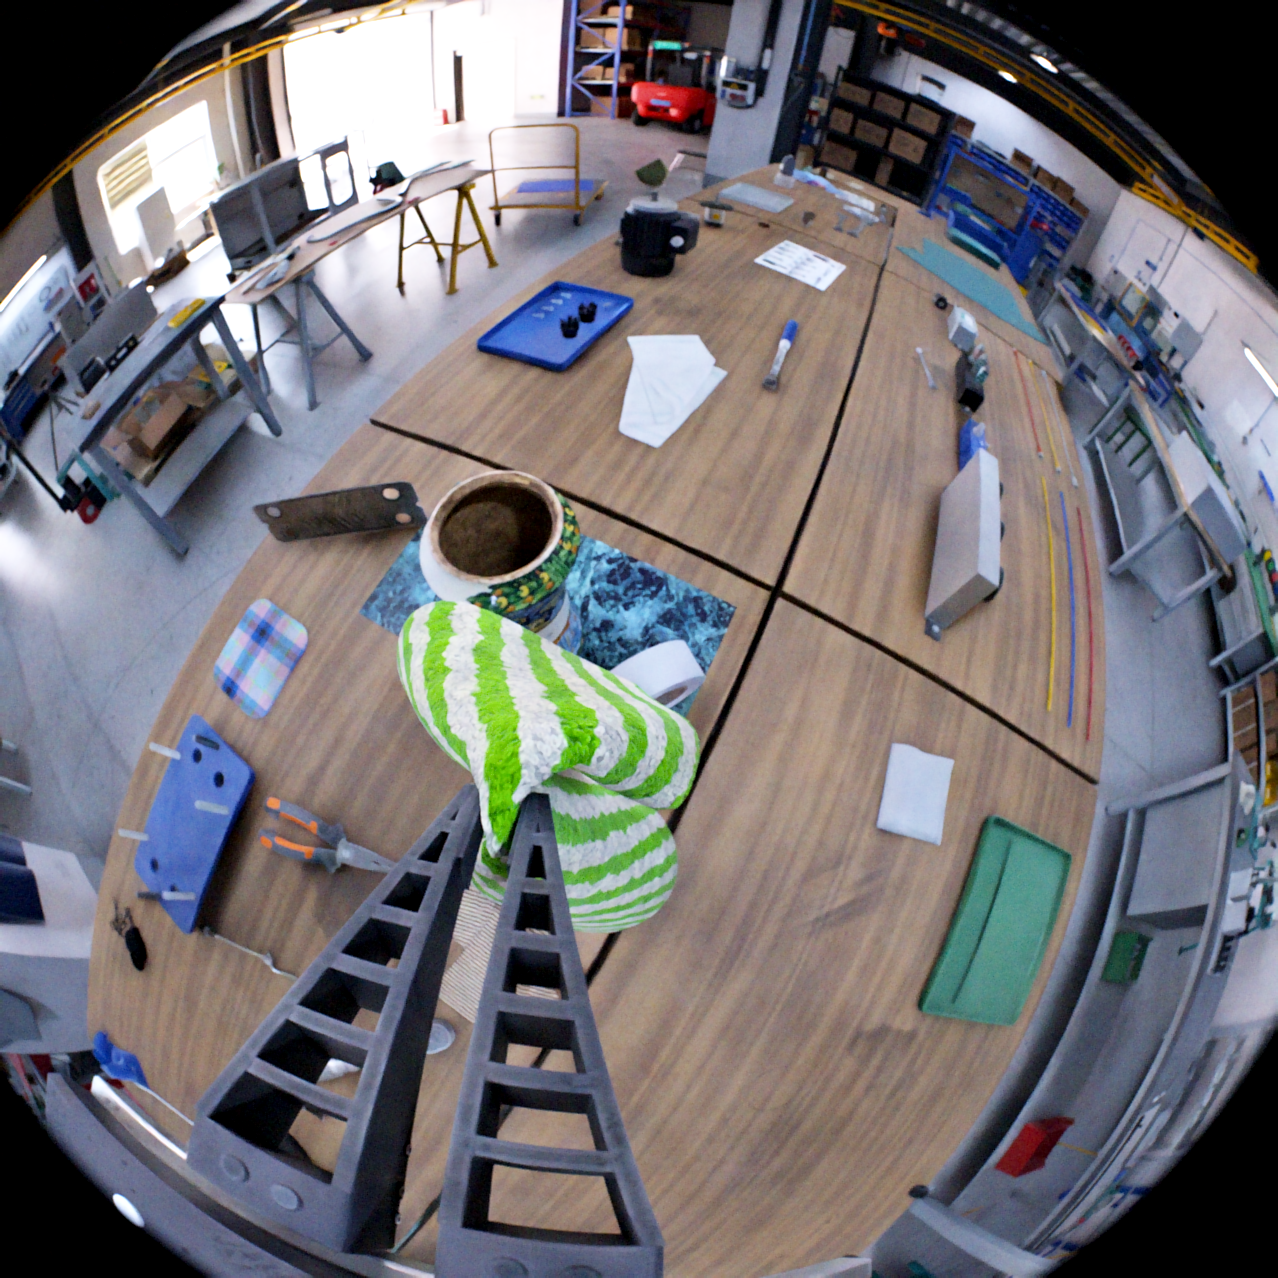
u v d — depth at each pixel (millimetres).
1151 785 1466
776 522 730
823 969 505
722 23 3394
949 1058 440
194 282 2862
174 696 564
